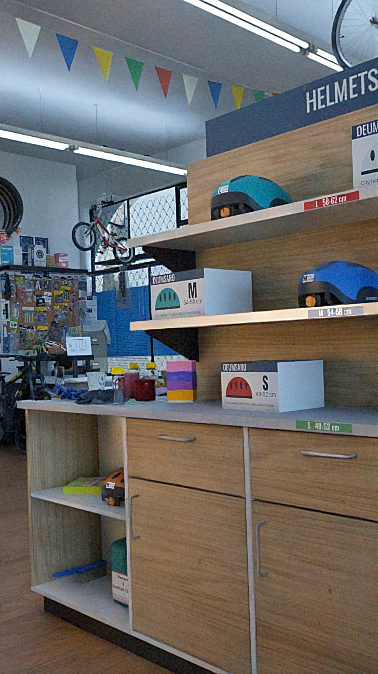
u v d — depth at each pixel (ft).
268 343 7.582
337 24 14.155
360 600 5.493
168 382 7.936
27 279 27.075
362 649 5.489
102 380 8.893
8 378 26.437
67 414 9.638
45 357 23.620
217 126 8.117
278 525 6.091
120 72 19.361
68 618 8.806
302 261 7.223
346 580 5.585
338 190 6.882
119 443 9.632
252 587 6.330
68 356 22.592
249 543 6.346
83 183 31.299
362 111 6.665
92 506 8.216
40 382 23.815
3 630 8.627
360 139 5.668
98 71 19.239
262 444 6.207
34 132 20.026
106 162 28.608
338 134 6.869
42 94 20.813
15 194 25.466
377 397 6.608
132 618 7.643
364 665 5.478
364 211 6.203
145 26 16.647
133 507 7.583
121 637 8.002
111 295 30.458
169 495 7.143
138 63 14.370
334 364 6.958
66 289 28.292
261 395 6.603
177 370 7.899
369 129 5.612
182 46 17.824
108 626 8.183
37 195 27.582
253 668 6.341
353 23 16.864
